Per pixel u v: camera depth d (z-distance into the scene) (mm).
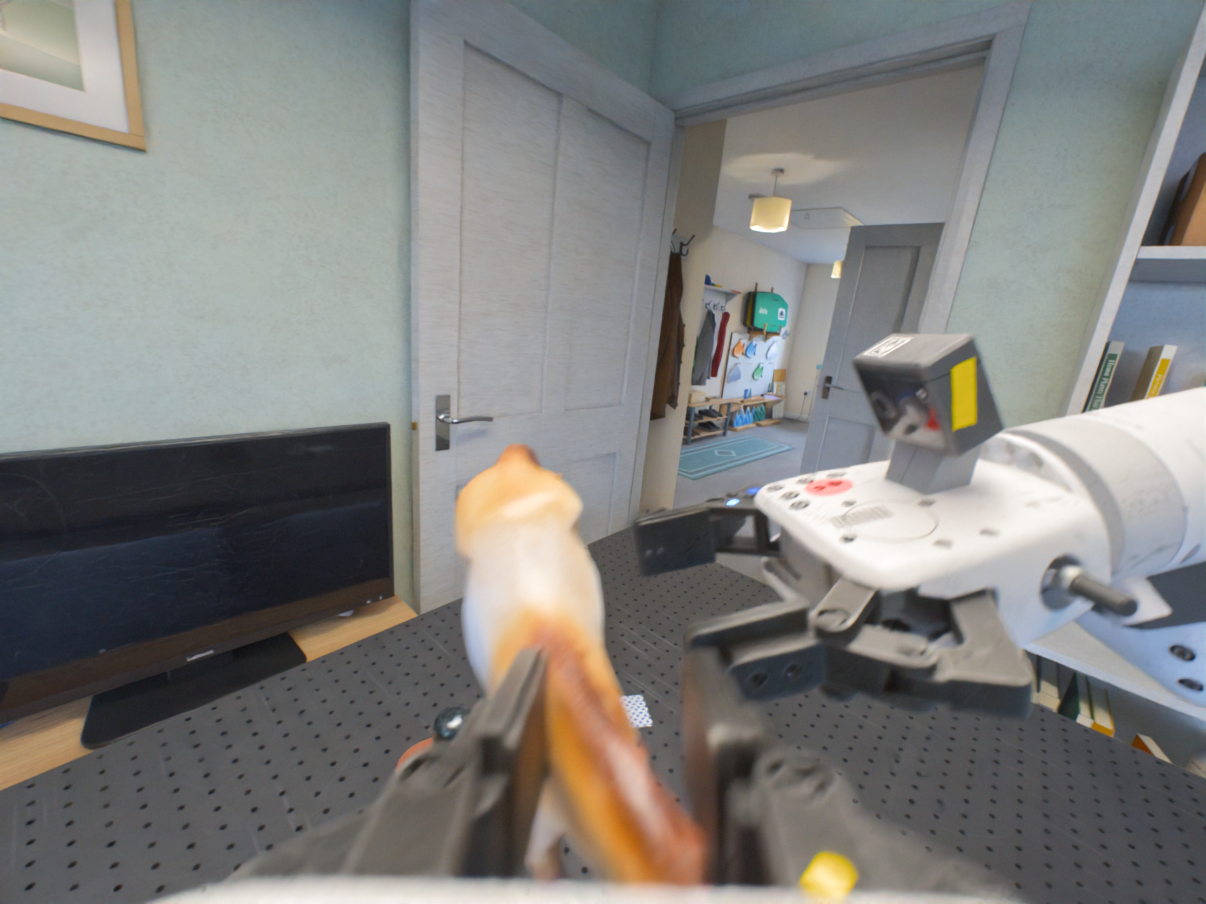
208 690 888
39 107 724
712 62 1488
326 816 484
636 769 98
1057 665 1019
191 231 895
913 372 174
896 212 3990
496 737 78
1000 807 565
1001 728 687
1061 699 1086
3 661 709
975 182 1091
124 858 430
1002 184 1070
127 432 897
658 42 1606
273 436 886
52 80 727
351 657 701
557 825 121
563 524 175
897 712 699
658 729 631
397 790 67
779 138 2724
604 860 91
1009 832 536
